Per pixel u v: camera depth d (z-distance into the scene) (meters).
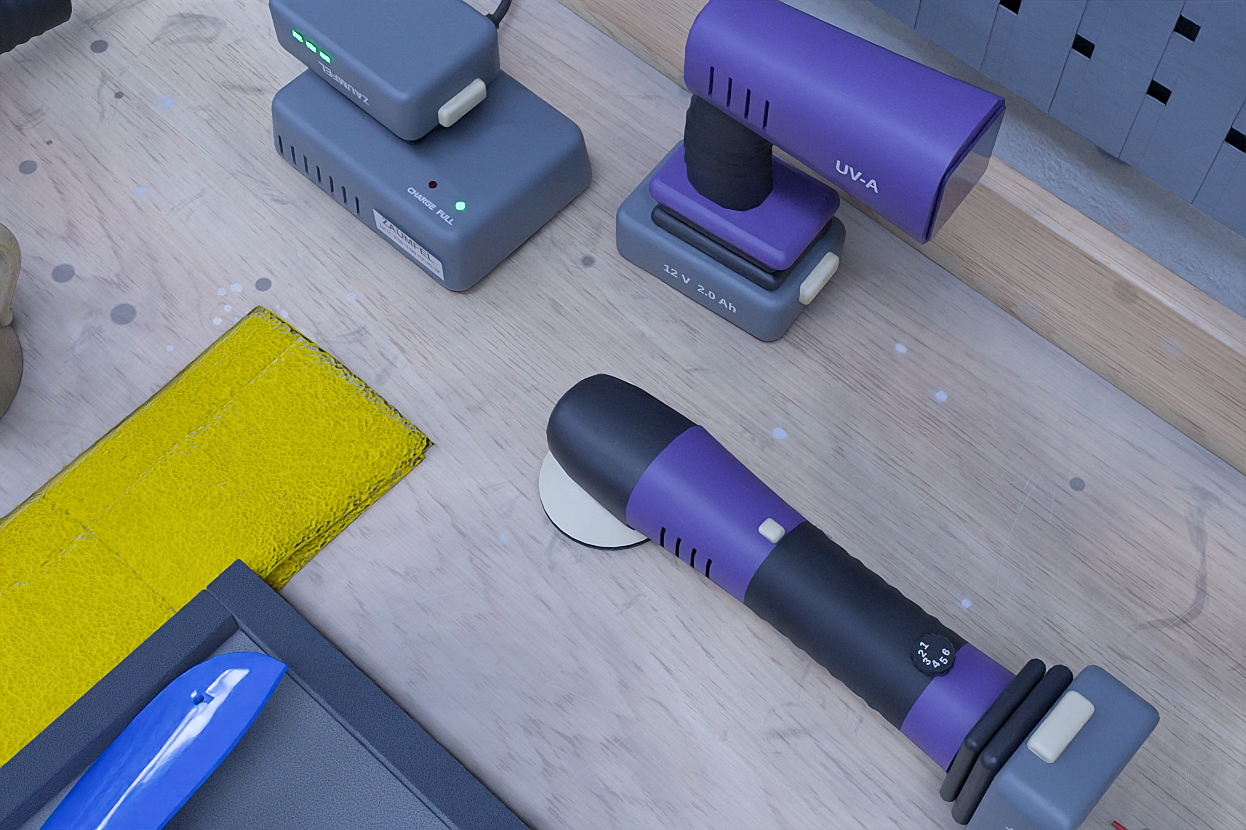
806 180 0.805
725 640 0.754
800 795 0.718
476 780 0.686
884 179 0.683
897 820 0.712
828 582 0.683
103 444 0.797
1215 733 0.733
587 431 0.730
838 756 0.727
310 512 0.778
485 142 0.842
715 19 0.706
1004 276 0.824
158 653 0.714
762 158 0.774
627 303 0.846
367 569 0.771
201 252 0.862
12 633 0.750
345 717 0.700
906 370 0.826
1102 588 0.767
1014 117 0.790
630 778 0.721
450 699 0.739
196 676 0.696
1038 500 0.790
